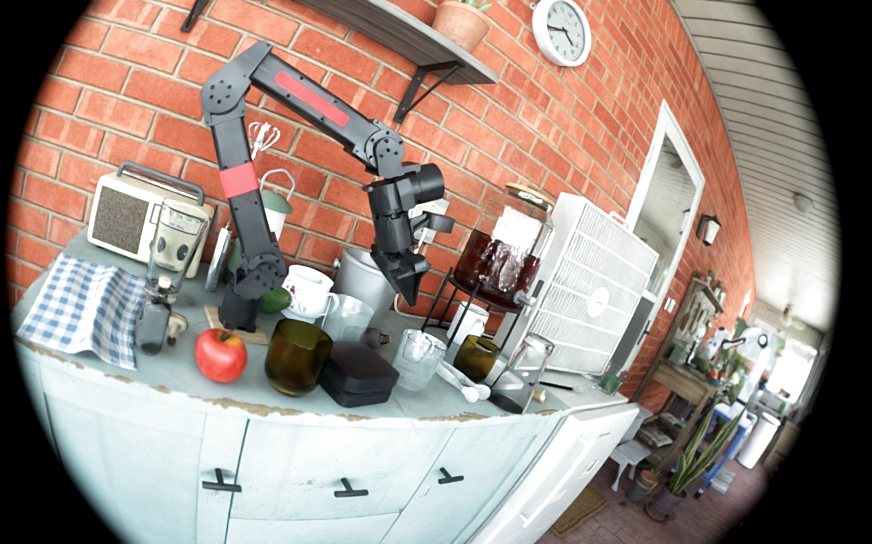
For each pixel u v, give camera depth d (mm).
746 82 1412
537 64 1006
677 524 1541
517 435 739
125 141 559
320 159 801
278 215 680
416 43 695
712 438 3424
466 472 710
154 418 338
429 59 763
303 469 478
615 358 1957
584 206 1020
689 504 1814
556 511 1067
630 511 1676
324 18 685
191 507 404
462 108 936
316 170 805
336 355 516
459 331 970
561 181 1205
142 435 340
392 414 521
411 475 606
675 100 1496
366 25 679
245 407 387
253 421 412
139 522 356
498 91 968
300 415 430
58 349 251
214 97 405
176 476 379
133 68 513
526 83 1005
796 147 1492
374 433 520
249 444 418
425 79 855
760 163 2073
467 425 607
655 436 2342
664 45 1330
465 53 686
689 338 2776
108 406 300
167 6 498
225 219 734
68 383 263
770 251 3530
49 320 272
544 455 844
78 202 530
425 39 658
